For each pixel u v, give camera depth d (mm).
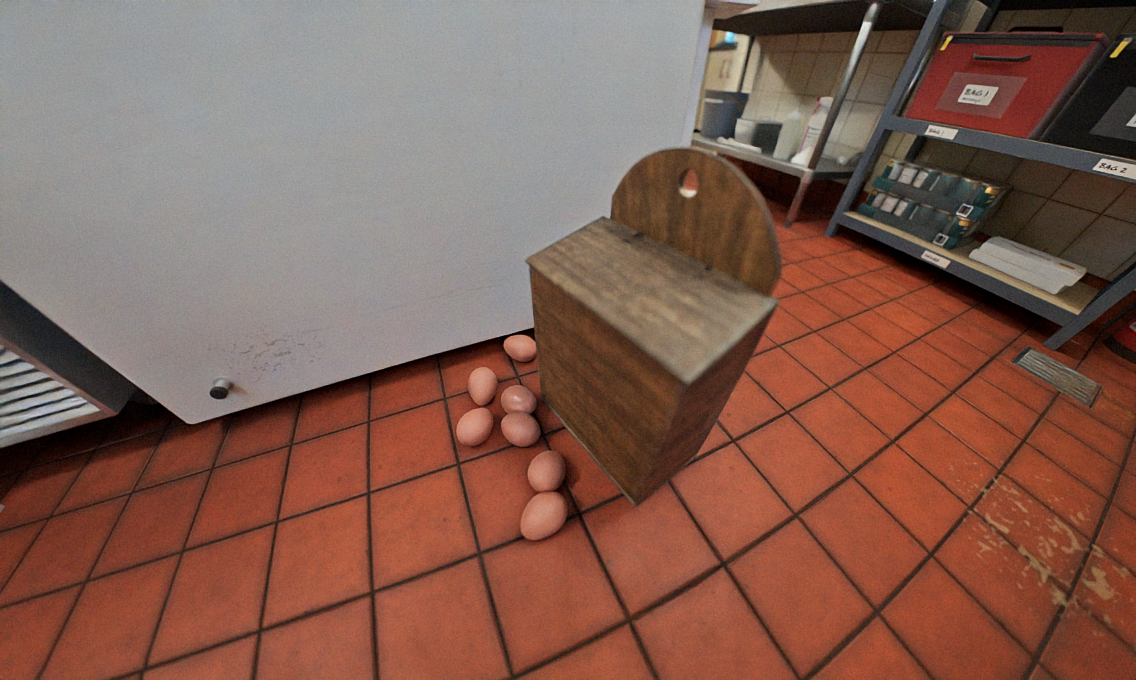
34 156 246
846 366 713
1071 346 779
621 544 448
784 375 692
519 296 657
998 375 688
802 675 323
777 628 361
